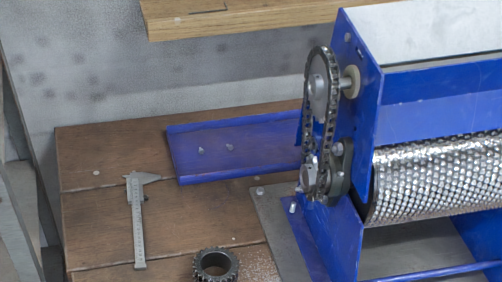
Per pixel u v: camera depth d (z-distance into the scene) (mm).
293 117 1209
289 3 992
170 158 1140
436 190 792
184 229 1033
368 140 745
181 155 1144
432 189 788
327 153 779
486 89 745
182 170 1119
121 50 1096
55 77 1115
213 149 1155
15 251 947
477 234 972
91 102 1176
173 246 1010
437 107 744
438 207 817
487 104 754
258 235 1027
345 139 790
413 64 770
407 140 751
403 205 795
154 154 1147
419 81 711
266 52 1163
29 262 977
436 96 737
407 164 768
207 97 1222
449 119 752
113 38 1073
